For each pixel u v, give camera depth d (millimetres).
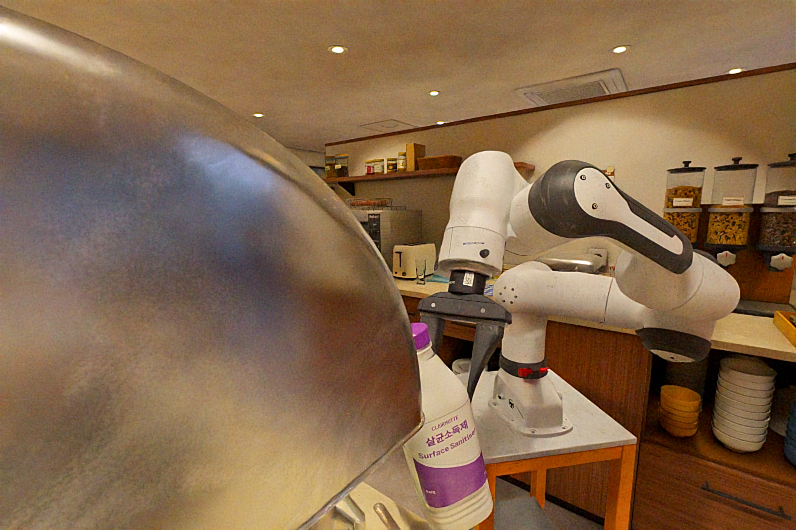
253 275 145
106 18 1686
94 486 108
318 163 5847
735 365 1215
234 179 136
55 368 99
